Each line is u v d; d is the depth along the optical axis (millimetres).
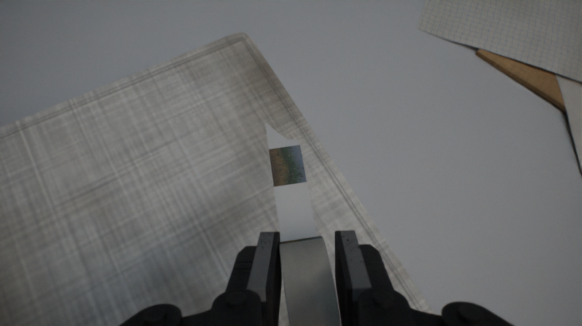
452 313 86
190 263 232
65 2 301
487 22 323
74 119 261
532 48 313
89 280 223
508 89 306
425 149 279
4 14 292
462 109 295
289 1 321
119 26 297
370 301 91
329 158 266
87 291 221
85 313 217
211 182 252
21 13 294
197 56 288
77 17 297
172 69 282
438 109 293
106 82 277
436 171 273
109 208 240
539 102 304
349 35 313
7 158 246
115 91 271
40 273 223
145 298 222
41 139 253
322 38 309
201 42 298
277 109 277
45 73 276
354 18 320
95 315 217
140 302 221
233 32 304
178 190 248
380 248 245
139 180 248
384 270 113
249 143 265
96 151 253
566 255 258
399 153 276
